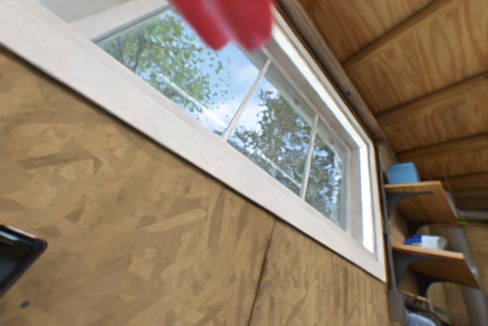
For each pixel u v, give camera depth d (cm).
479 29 82.3
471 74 97.3
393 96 121.4
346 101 91.8
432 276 91.5
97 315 18.5
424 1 81.1
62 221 18.7
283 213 39.4
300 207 43.9
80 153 21.1
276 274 35.0
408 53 99.3
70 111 21.5
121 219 22.0
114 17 36.5
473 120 116.6
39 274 16.8
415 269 93.4
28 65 20.1
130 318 20.1
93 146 22.1
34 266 16.7
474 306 92.2
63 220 18.8
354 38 101.9
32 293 16.2
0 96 18.2
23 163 18.0
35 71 20.4
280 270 36.0
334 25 100.0
